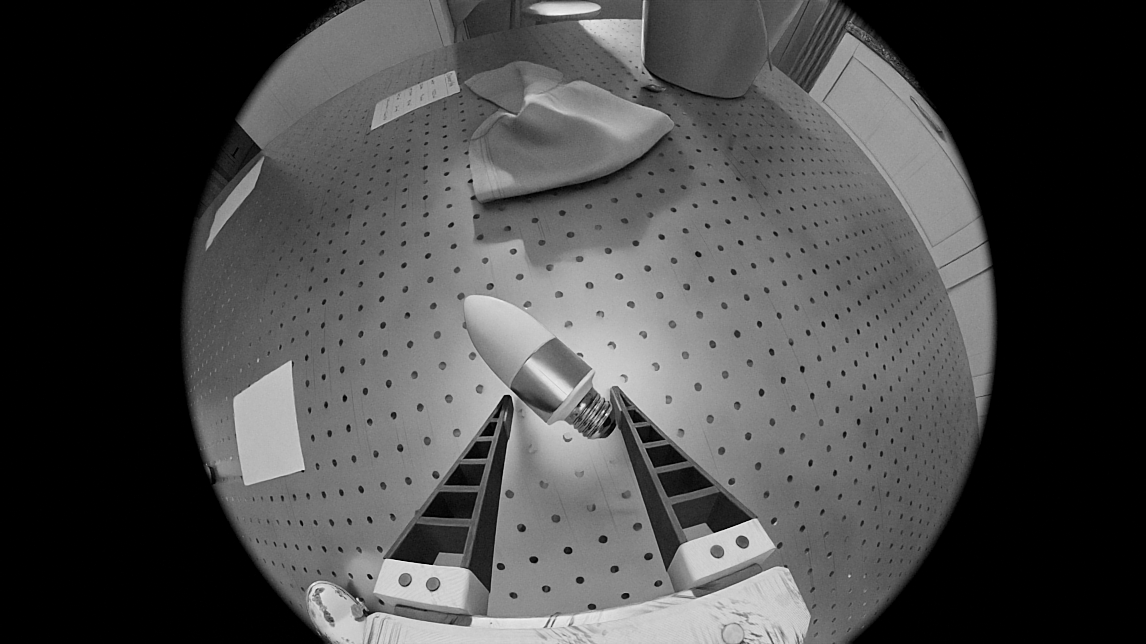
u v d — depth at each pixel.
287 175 0.245
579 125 0.202
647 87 0.281
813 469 0.157
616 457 0.170
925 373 0.180
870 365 0.182
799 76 0.895
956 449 0.148
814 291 0.202
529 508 0.149
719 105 0.283
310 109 0.324
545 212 0.214
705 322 0.189
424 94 0.282
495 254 0.201
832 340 0.188
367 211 0.215
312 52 0.216
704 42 0.212
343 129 0.269
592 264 0.200
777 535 0.143
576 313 0.188
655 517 0.086
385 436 0.157
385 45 0.304
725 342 0.185
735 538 0.062
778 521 0.146
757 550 0.057
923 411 0.167
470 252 0.201
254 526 0.110
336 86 0.320
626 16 1.266
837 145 0.288
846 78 0.454
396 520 0.140
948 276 0.382
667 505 0.078
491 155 0.232
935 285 0.221
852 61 0.394
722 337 0.186
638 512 0.150
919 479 0.144
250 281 0.191
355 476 0.146
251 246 0.206
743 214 0.222
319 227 0.211
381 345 0.177
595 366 0.178
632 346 0.182
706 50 0.221
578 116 0.199
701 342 0.185
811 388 0.176
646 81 0.292
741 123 0.273
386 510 0.141
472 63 0.312
